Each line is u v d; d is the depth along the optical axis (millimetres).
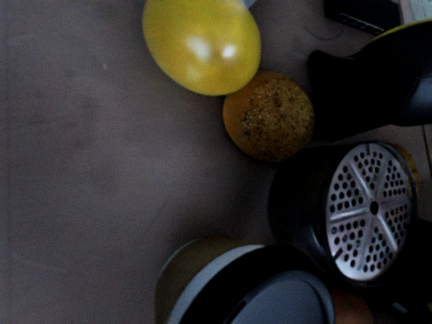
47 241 135
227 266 102
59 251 137
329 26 297
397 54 185
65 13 156
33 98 141
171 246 168
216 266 109
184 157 182
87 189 148
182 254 146
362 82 213
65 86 150
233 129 189
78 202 145
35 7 148
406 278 244
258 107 189
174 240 169
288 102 203
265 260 105
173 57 144
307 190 177
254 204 206
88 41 160
